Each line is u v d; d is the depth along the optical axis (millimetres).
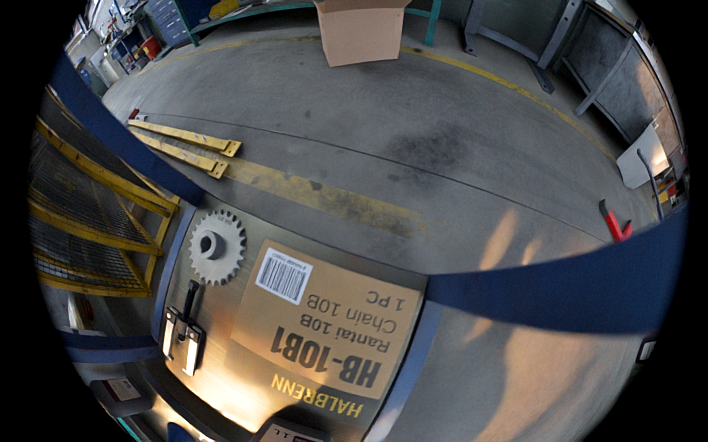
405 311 217
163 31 1000
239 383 191
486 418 249
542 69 833
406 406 310
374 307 220
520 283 89
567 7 323
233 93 748
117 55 1078
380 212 518
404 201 528
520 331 364
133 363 142
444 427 261
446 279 207
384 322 213
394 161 580
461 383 325
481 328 386
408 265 463
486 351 356
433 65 790
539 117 683
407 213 515
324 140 612
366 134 618
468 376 332
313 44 889
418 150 592
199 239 257
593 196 514
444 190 539
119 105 1060
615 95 386
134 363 145
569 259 57
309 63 802
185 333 198
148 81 1084
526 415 206
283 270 239
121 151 135
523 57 962
